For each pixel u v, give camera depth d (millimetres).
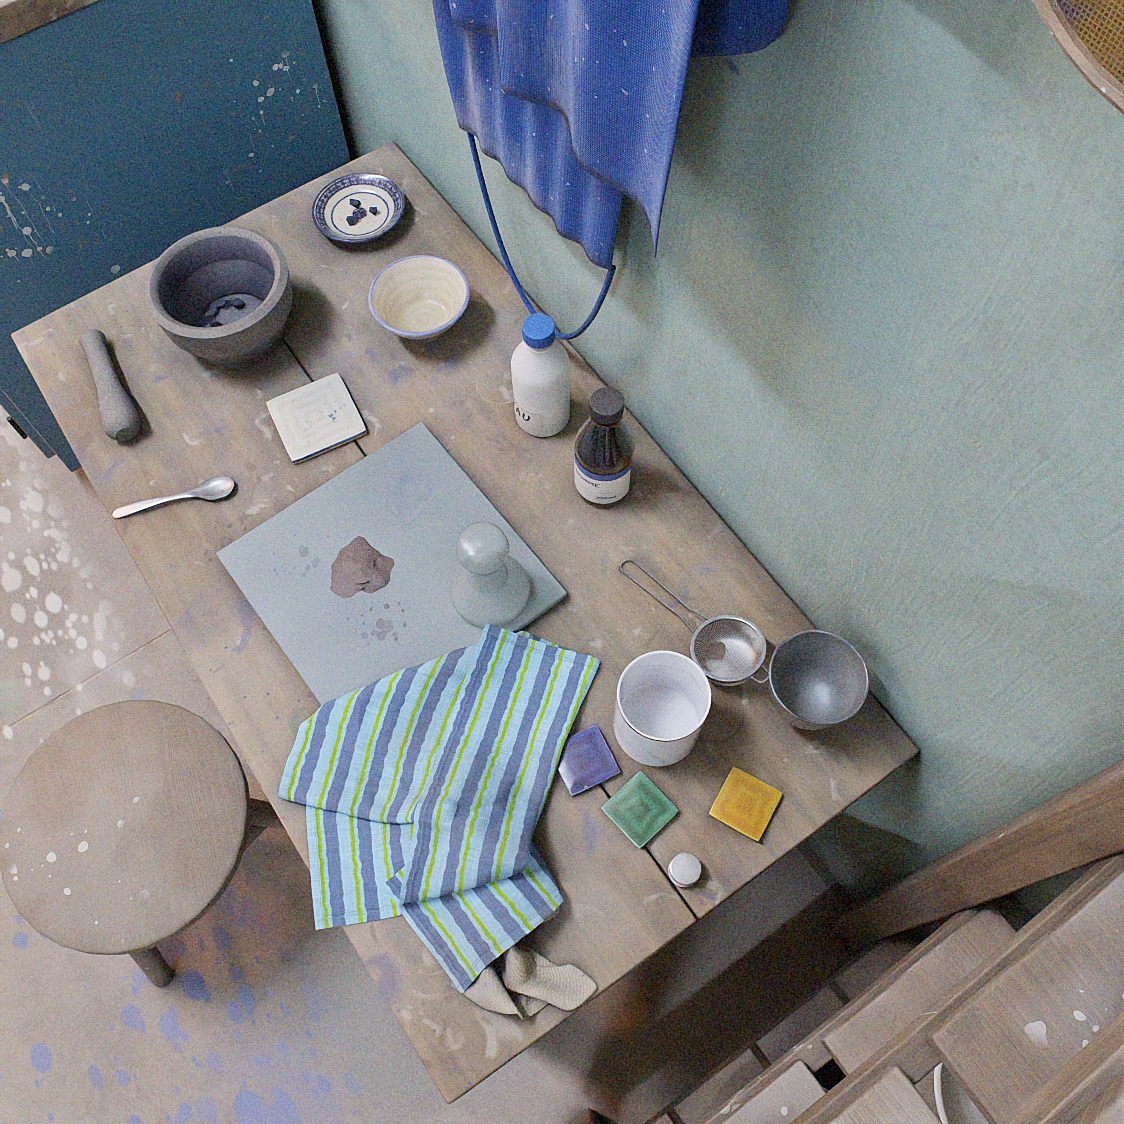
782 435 848
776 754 938
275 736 950
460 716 951
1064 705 709
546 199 892
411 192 1236
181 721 1195
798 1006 1171
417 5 996
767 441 876
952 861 894
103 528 1610
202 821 1145
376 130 1316
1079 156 463
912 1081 607
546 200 893
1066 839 704
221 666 980
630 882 891
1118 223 465
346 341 1141
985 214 532
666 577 1015
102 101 1143
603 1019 1301
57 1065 1280
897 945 1184
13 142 1116
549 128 822
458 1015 847
